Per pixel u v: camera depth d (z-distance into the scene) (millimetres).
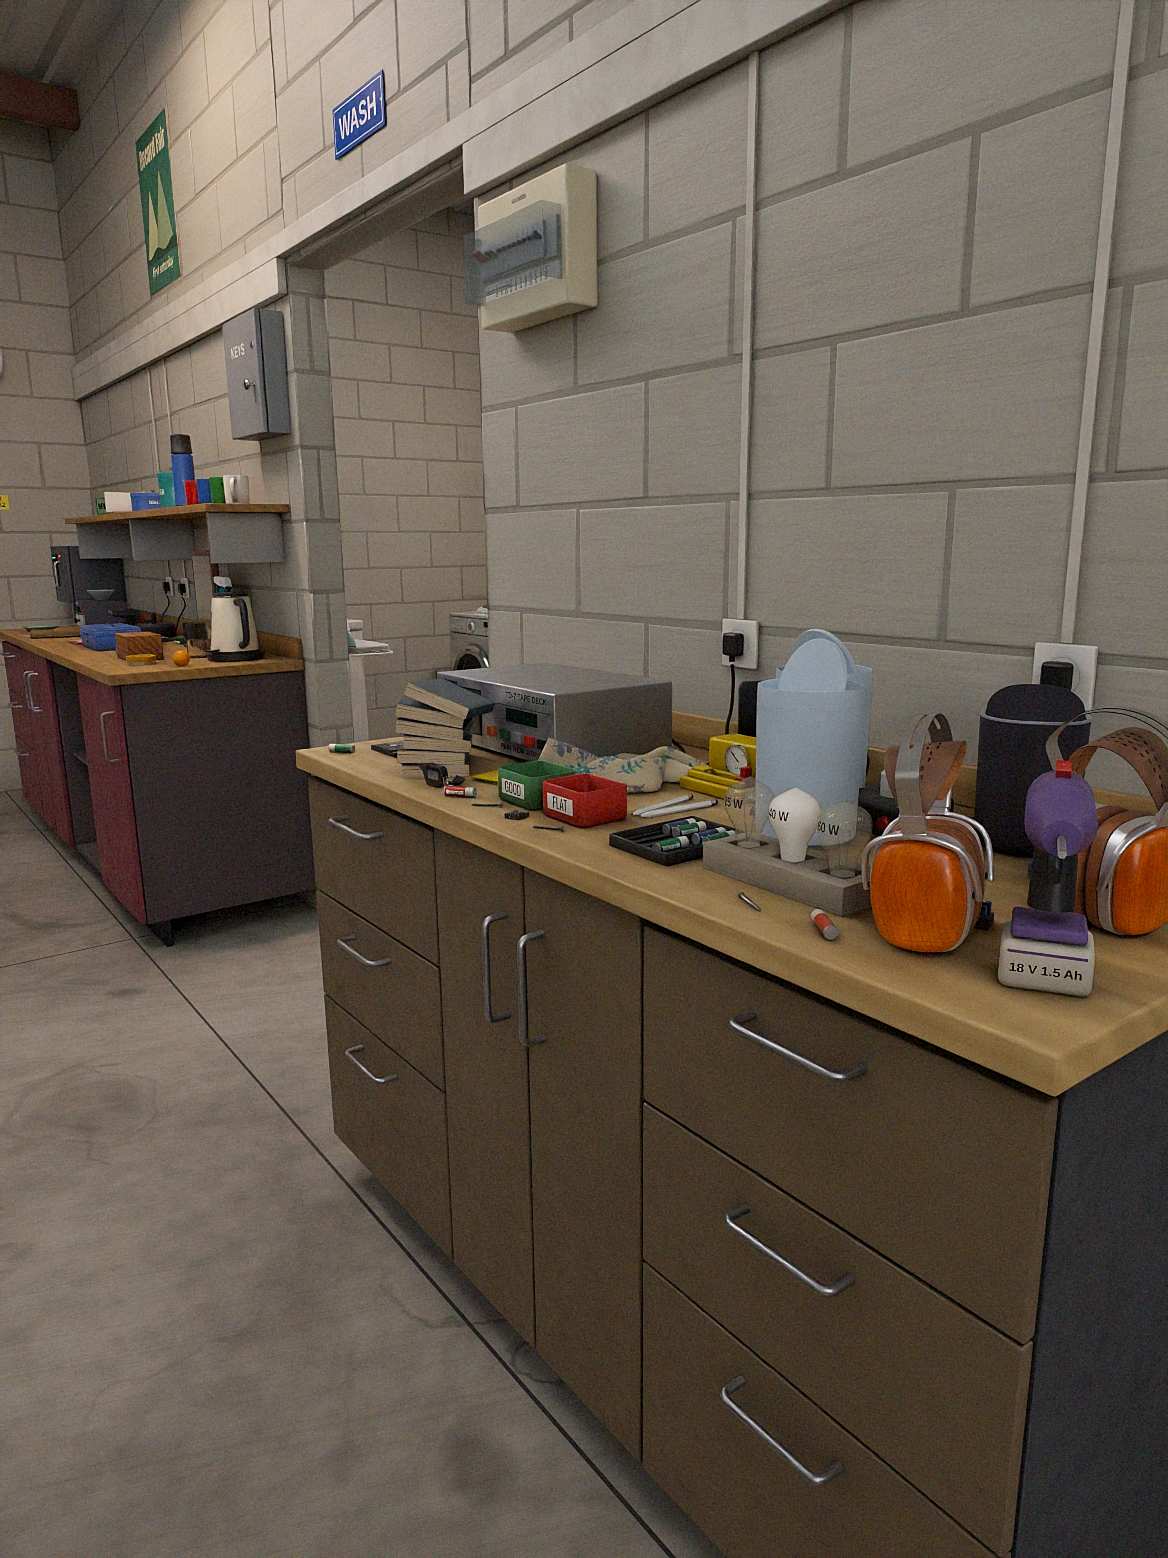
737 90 1665
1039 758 1215
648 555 2004
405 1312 1769
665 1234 1241
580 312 2060
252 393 3263
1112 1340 961
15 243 5155
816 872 1105
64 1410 1574
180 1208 2051
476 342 6745
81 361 5190
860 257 1526
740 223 1700
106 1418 1559
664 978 1170
